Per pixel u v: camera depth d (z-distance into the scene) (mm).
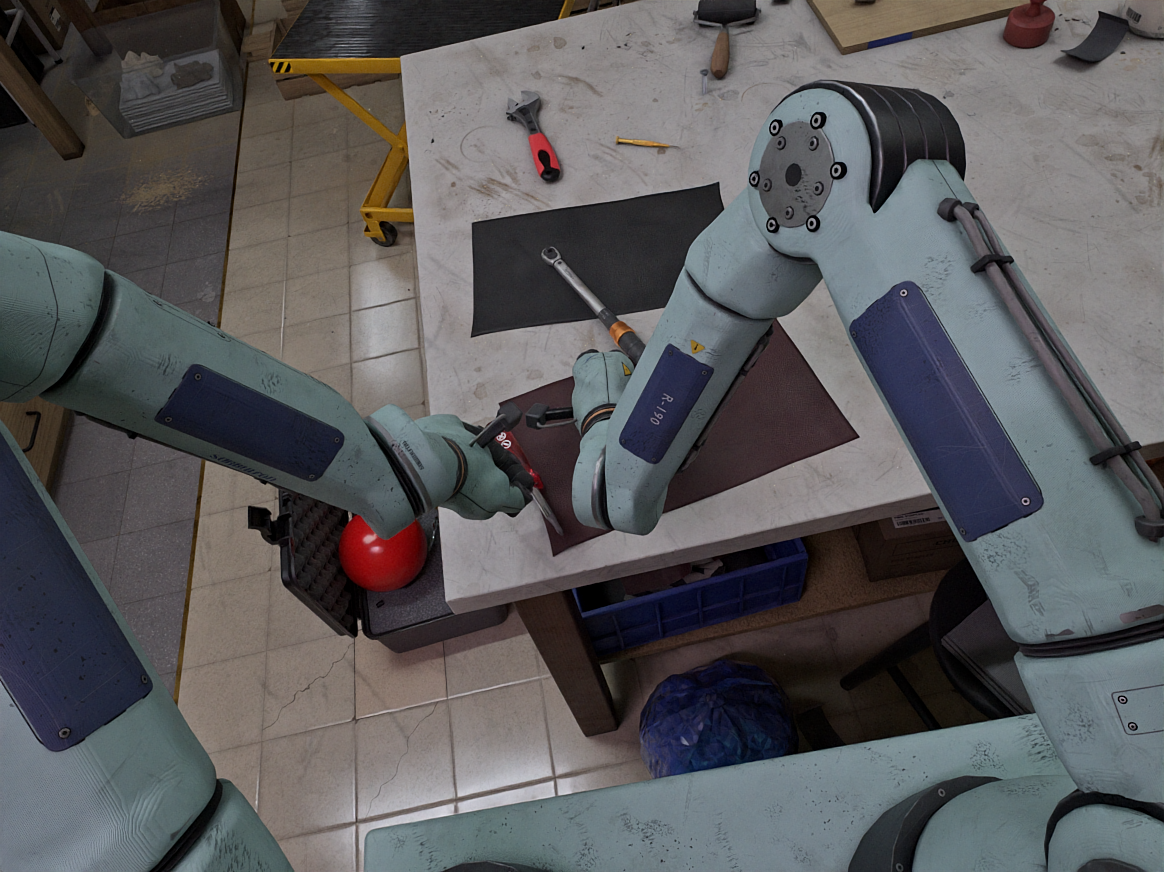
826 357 1033
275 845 377
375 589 1648
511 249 1221
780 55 1402
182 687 1811
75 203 2884
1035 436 391
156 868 332
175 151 2984
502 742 1651
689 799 590
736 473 956
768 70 1383
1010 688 1113
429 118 1437
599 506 729
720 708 1309
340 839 1590
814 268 535
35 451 2100
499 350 1113
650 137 1326
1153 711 353
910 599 1703
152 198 2842
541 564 925
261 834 372
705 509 936
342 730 1709
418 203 1311
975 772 575
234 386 477
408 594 1720
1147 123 1190
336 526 1773
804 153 459
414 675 1754
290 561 1434
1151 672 354
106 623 350
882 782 580
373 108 2971
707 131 1315
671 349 605
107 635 348
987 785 506
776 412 996
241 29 3388
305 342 2355
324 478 546
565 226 1233
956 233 425
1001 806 469
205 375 462
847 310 456
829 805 576
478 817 602
